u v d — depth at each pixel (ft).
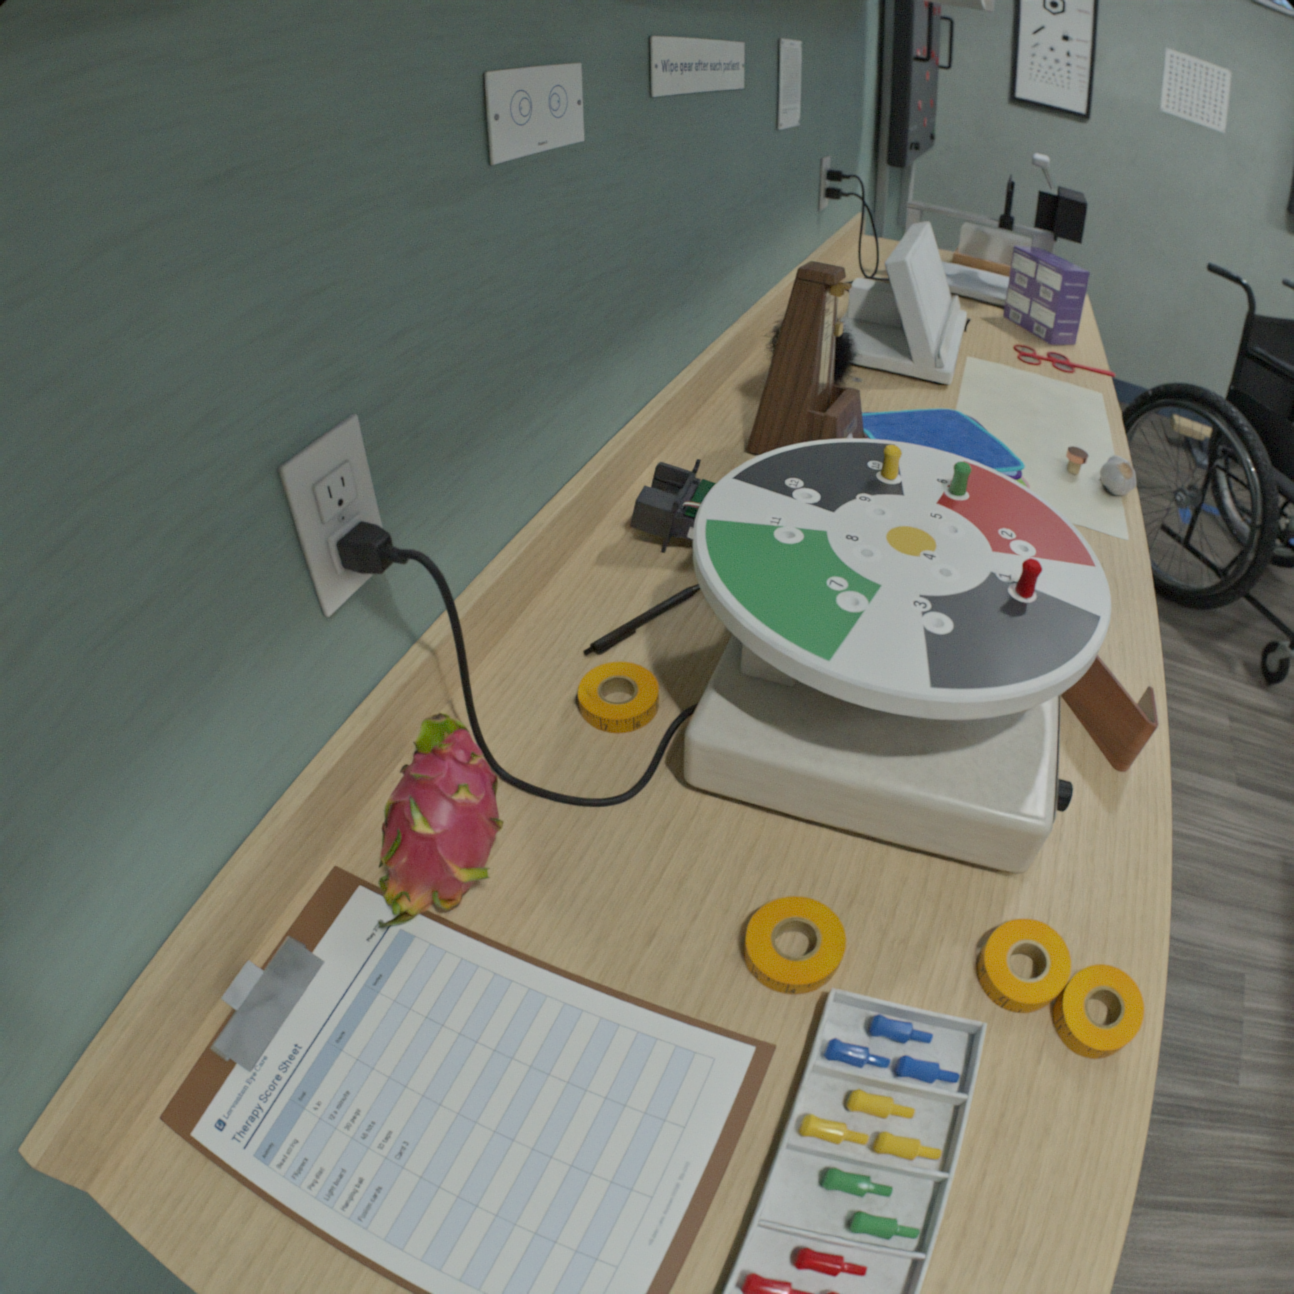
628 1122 1.291
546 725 2.034
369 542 1.554
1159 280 8.068
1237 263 7.310
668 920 1.626
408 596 1.911
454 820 1.541
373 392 1.570
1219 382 8.464
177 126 0.877
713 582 1.640
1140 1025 1.294
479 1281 1.047
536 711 2.070
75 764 1.081
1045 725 1.703
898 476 1.954
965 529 1.782
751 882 1.689
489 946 1.570
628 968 1.544
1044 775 1.597
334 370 1.440
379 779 1.874
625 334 2.602
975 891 1.637
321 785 1.662
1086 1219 1.051
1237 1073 3.153
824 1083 1.334
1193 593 5.741
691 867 1.722
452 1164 1.218
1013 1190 1.129
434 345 1.707
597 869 1.722
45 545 0.943
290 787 1.638
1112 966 1.406
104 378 0.957
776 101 3.298
